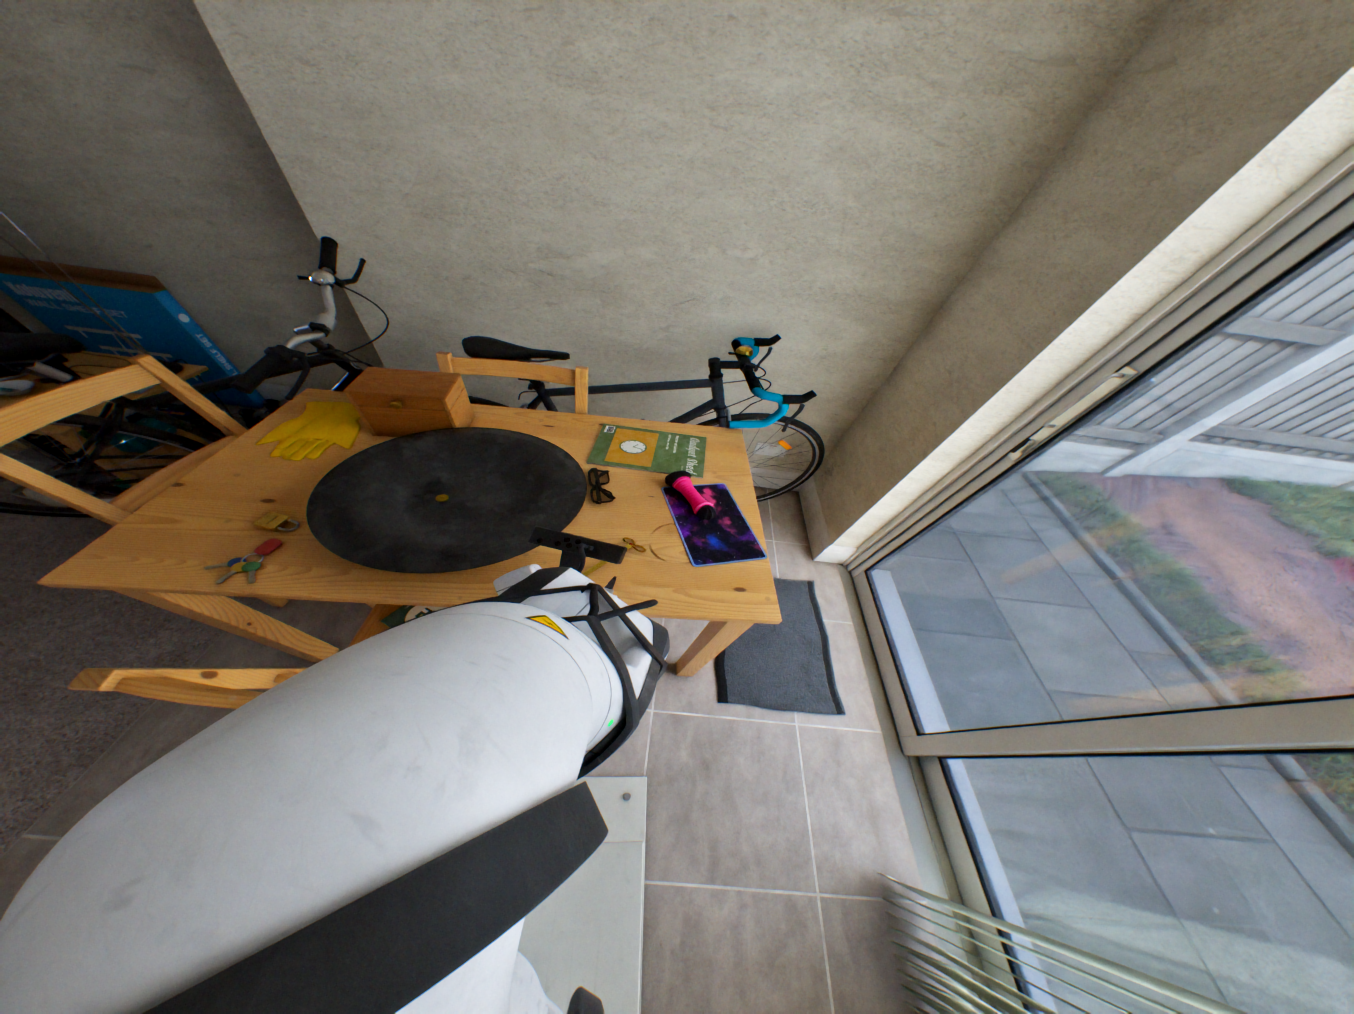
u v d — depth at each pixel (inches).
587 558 31.26
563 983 17.48
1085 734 30.41
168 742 40.97
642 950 34.50
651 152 39.29
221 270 60.57
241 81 37.15
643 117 37.20
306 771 3.11
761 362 56.16
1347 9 21.12
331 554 28.86
